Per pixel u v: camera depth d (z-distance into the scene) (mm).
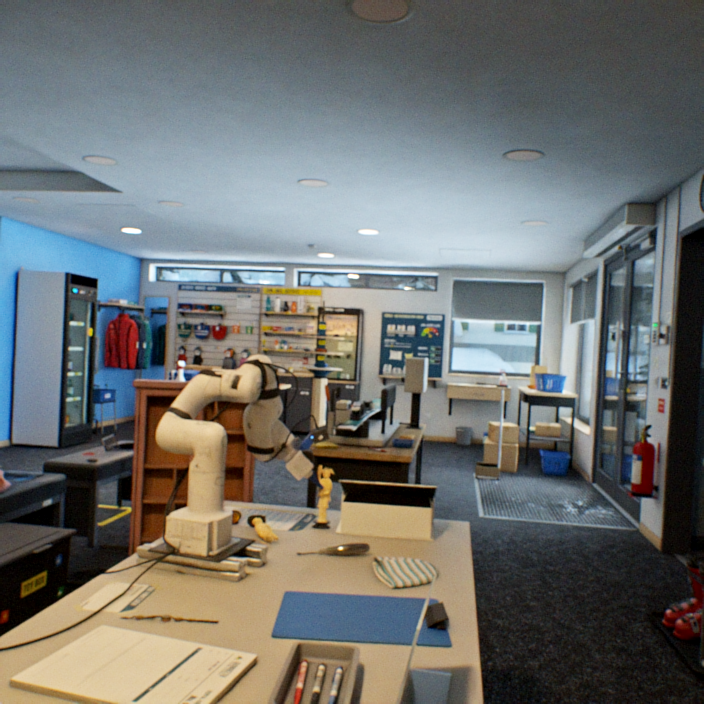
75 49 2896
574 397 7839
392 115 3511
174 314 10269
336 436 3498
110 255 9430
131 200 6017
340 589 1448
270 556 1650
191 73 3093
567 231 6436
